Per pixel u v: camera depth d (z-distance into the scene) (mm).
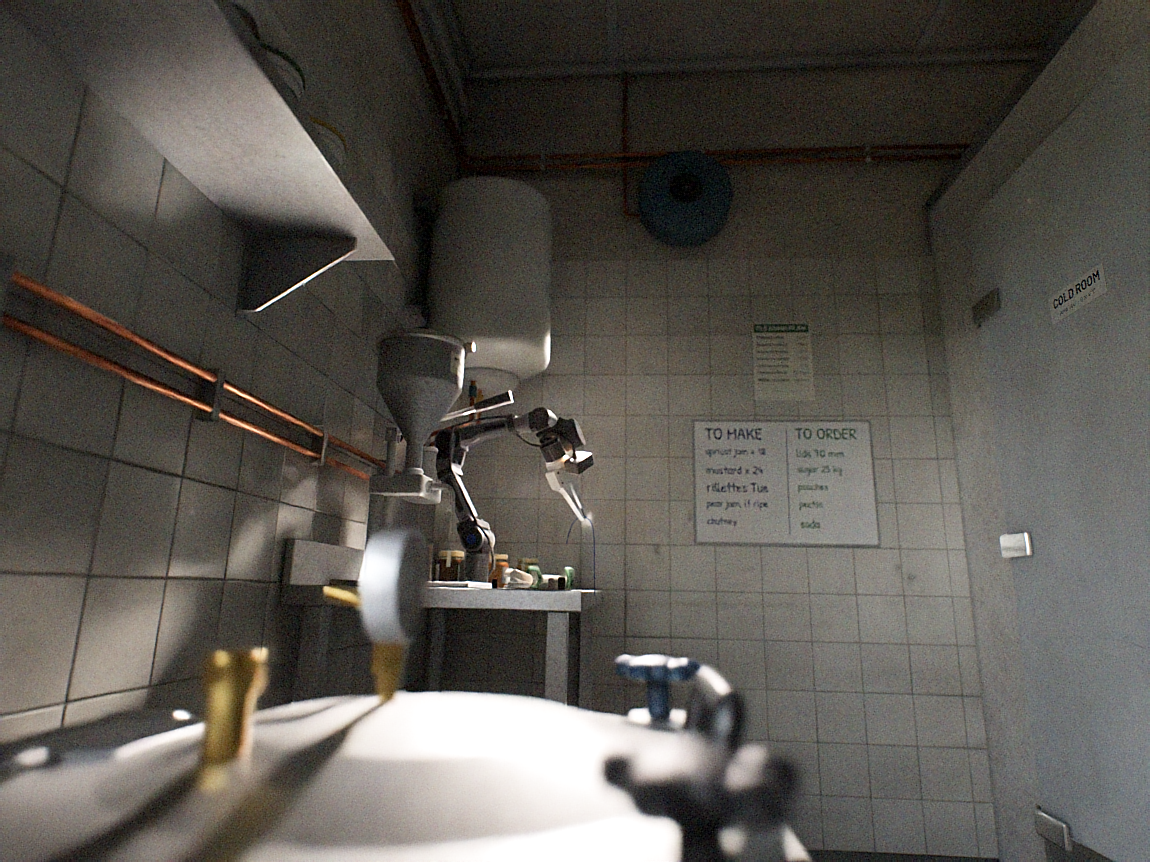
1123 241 1451
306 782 367
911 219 2591
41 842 324
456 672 2320
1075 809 1601
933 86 2718
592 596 1700
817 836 2128
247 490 1251
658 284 2600
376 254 1307
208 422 1134
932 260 2544
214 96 891
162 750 455
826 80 2759
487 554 1813
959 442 2329
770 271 2580
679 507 2397
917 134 2673
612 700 2264
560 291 2622
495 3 2538
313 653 1360
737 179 2683
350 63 1713
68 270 851
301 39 1451
